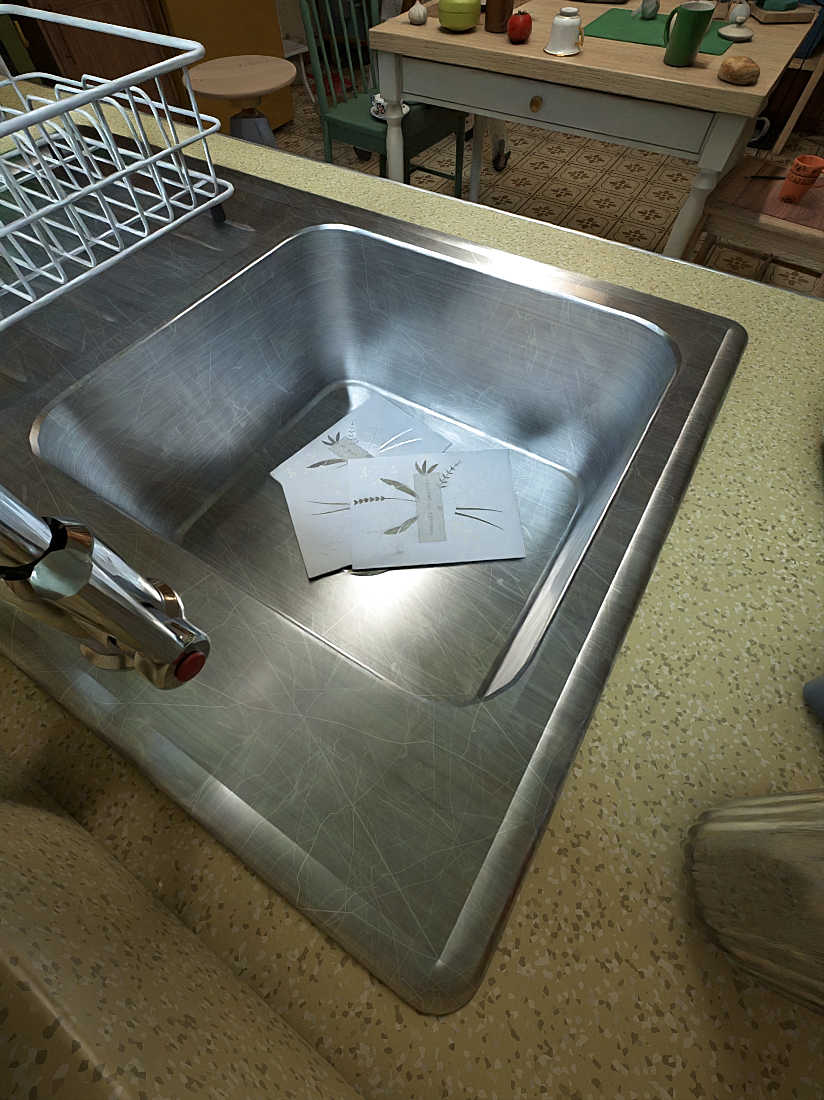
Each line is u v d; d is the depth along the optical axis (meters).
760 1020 0.176
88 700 0.237
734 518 0.292
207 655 0.206
